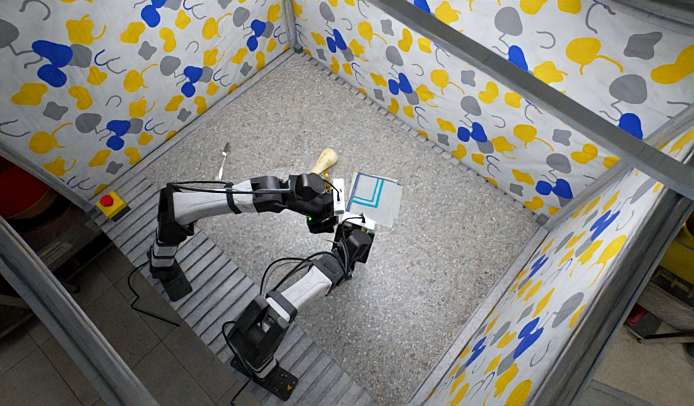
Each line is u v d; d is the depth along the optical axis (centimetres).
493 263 127.7
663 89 80.5
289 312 79.5
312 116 152.1
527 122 110.6
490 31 98.5
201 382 187.1
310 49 162.1
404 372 113.7
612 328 46.4
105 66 110.8
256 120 151.0
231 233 131.3
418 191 138.6
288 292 83.6
